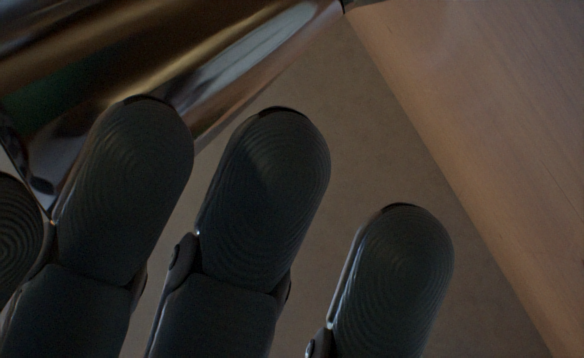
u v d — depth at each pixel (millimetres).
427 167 482
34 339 174
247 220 183
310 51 494
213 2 200
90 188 172
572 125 277
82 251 174
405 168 482
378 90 489
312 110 489
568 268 360
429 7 348
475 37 317
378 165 483
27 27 196
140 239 175
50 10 198
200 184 486
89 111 194
